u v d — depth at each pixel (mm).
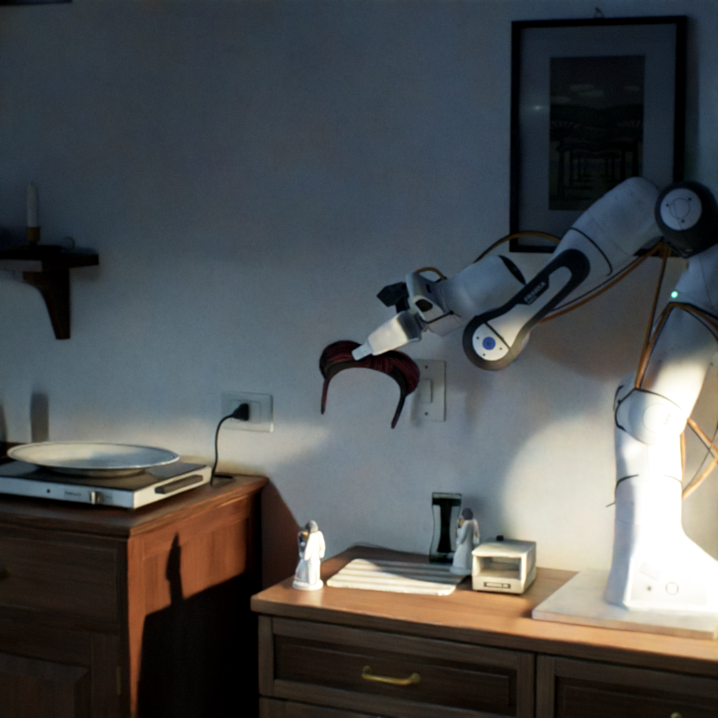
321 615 2851
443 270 3132
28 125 3517
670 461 2797
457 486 3173
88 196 3470
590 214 2812
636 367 2987
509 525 3135
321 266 3246
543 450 3086
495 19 3026
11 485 3127
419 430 3194
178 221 3379
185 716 3166
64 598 3024
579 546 3077
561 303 3035
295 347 3294
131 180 3418
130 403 3486
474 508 3163
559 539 3093
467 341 2811
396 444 3220
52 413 3580
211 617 3233
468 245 3103
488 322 2794
